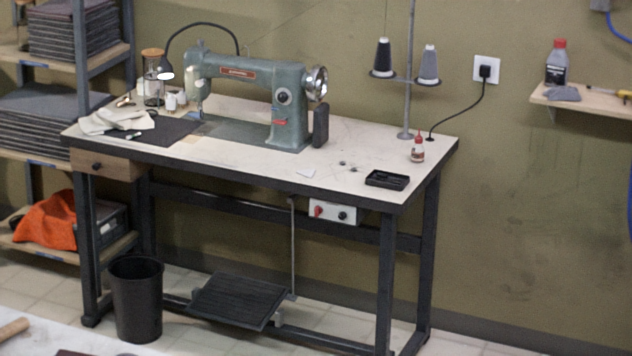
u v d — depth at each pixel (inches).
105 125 152.30
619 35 137.23
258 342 161.53
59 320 165.30
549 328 157.89
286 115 146.29
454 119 152.01
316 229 162.31
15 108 165.42
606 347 155.36
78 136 149.46
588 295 153.57
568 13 140.31
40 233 172.59
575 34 140.94
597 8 136.76
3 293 171.65
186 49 150.11
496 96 148.36
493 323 161.23
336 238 166.54
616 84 141.16
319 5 153.73
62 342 99.80
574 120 145.21
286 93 145.01
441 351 160.22
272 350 159.76
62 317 166.06
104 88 173.36
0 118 166.89
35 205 174.32
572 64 142.56
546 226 152.34
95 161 149.63
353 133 152.04
